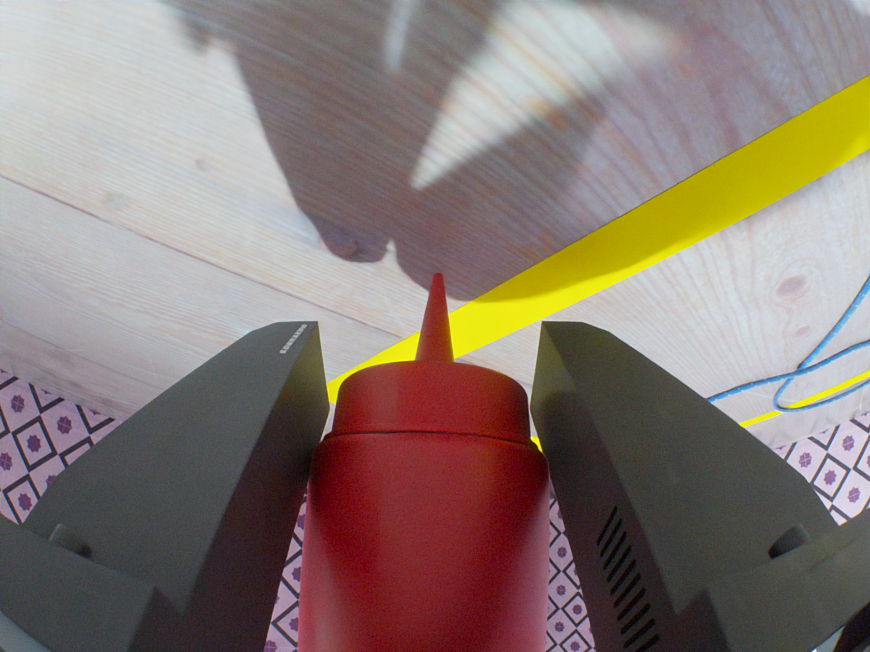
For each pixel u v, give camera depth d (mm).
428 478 65
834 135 54
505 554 62
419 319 140
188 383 69
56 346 191
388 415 76
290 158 81
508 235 101
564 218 94
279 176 86
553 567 629
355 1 51
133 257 112
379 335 151
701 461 50
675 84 58
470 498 65
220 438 56
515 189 87
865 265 88
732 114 60
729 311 124
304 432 81
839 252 87
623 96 63
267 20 53
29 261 111
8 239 97
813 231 82
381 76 64
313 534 69
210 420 60
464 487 65
